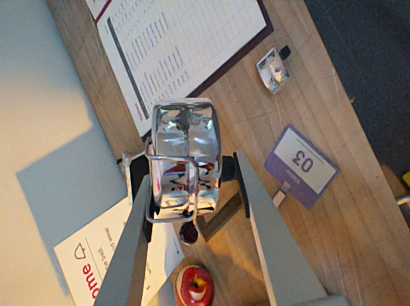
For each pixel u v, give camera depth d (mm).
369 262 341
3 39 451
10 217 360
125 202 424
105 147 548
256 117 375
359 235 340
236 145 400
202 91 406
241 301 457
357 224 339
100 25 476
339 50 1064
